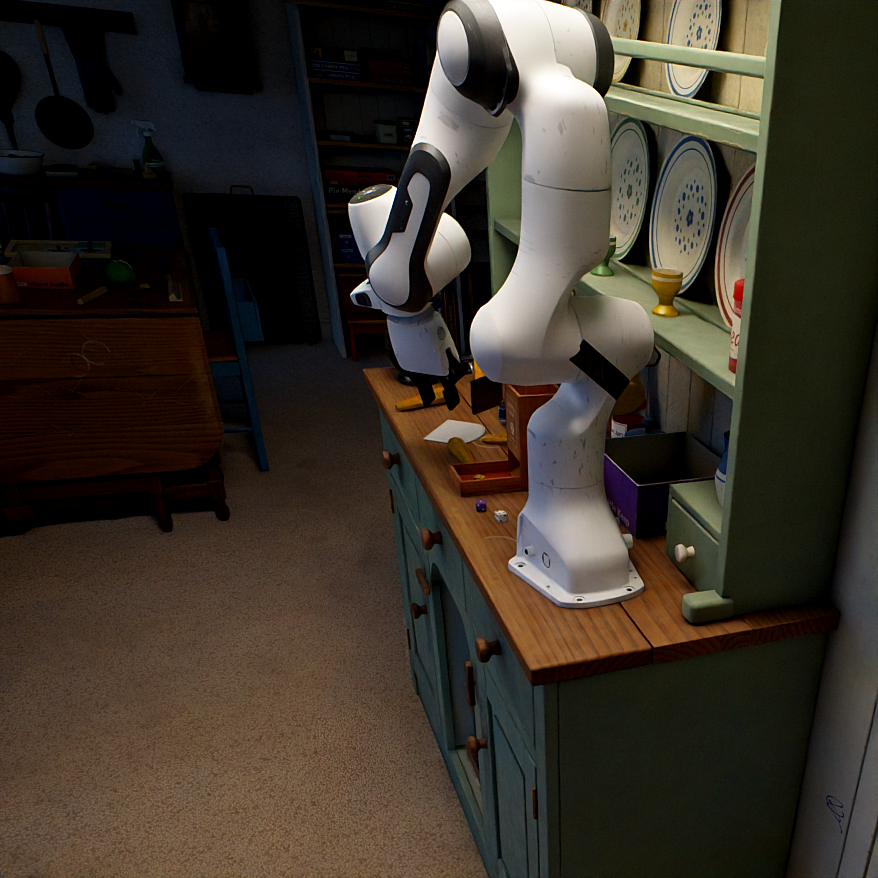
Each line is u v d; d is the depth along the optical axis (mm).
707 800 1522
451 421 1881
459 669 2118
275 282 4901
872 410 1240
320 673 2604
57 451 2862
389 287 1349
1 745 2234
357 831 2122
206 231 4646
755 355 1139
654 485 1494
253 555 3108
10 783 2134
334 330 5030
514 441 1618
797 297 1122
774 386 1175
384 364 4905
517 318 1170
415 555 2094
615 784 1403
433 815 2189
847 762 1470
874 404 1234
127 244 3433
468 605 1614
